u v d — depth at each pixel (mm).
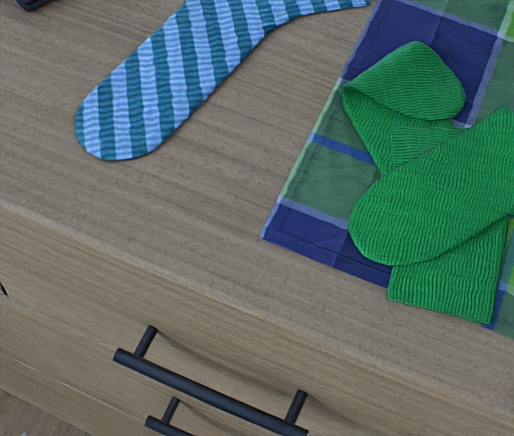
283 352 579
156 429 783
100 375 857
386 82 608
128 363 634
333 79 627
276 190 575
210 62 626
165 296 585
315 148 592
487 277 540
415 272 541
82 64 627
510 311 532
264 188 576
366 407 602
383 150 589
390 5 667
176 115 600
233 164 585
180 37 639
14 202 564
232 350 619
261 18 651
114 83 614
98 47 636
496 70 636
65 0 661
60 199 566
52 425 1282
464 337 524
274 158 588
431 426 580
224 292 535
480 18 664
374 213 562
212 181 577
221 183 577
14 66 625
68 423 1285
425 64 623
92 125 594
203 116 605
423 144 589
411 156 584
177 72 621
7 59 628
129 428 1021
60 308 720
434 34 653
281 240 554
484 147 586
